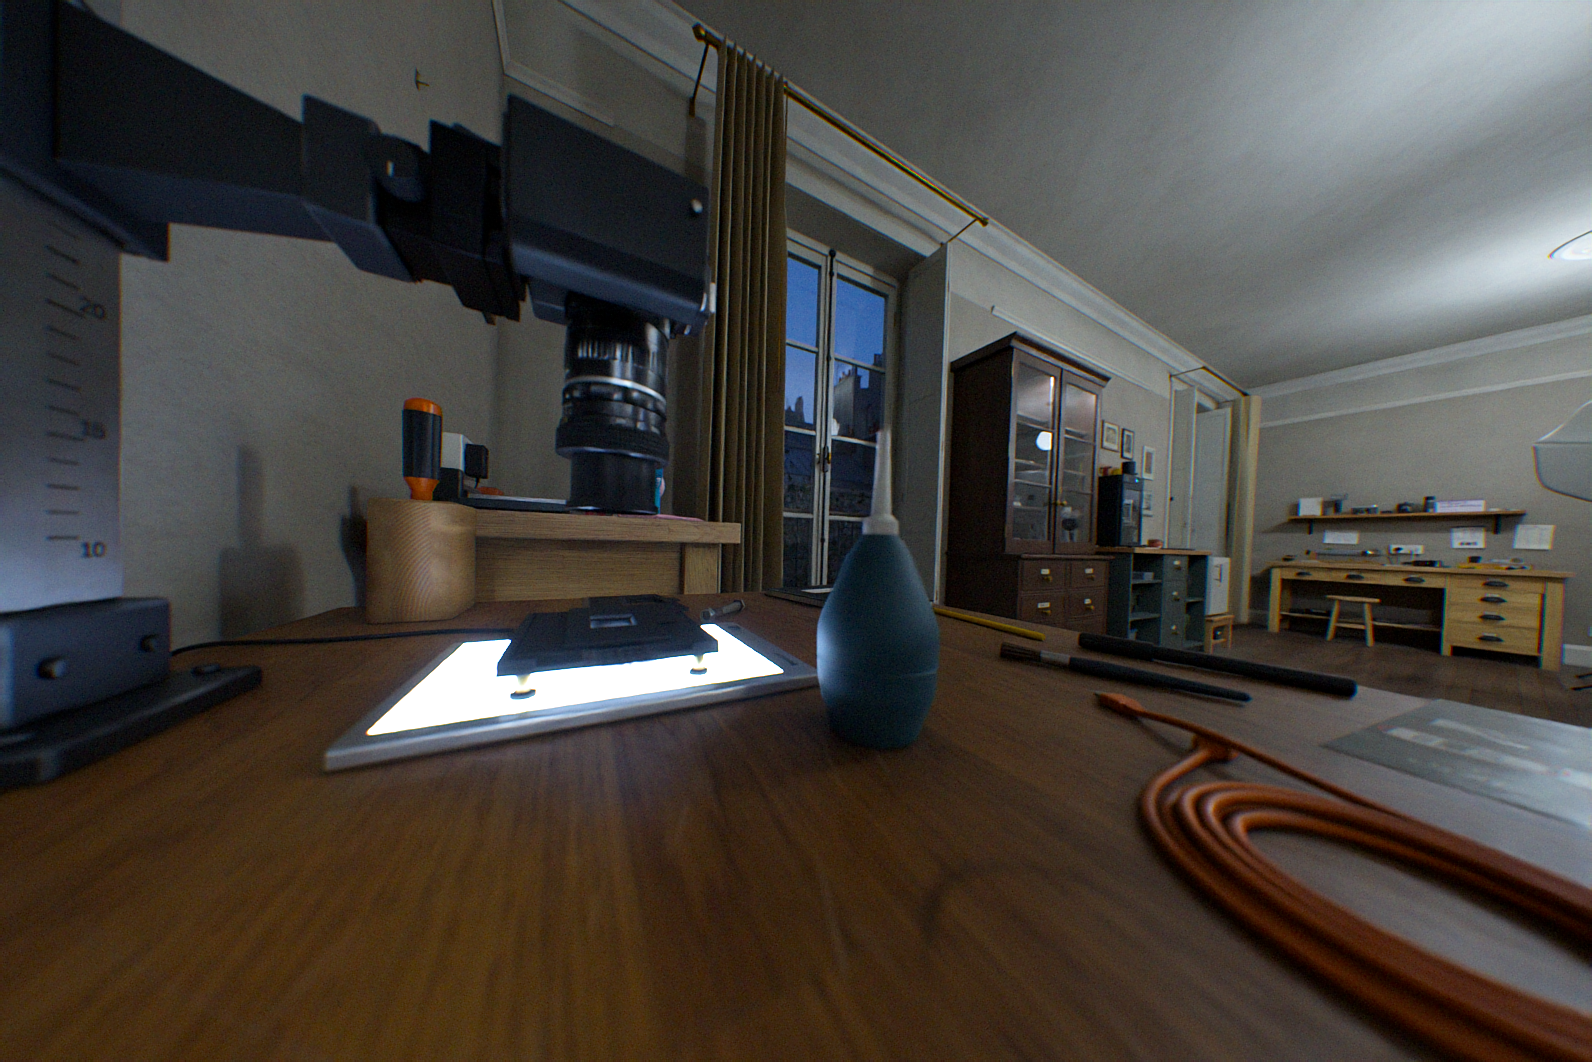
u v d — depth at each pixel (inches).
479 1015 2.71
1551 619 119.32
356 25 19.52
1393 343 143.22
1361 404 161.60
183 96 5.98
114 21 6.44
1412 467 151.39
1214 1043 2.68
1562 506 128.10
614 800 4.95
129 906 3.39
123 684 6.43
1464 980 2.90
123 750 5.70
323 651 10.55
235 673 7.60
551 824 4.51
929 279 88.62
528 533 22.43
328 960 3.02
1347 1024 2.81
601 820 4.60
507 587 23.68
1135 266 108.76
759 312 59.31
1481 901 3.87
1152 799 5.09
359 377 20.45
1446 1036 2.65
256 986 2.83
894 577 6.37
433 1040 2.57
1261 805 5.03
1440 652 138.19
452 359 34.71
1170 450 157.30
